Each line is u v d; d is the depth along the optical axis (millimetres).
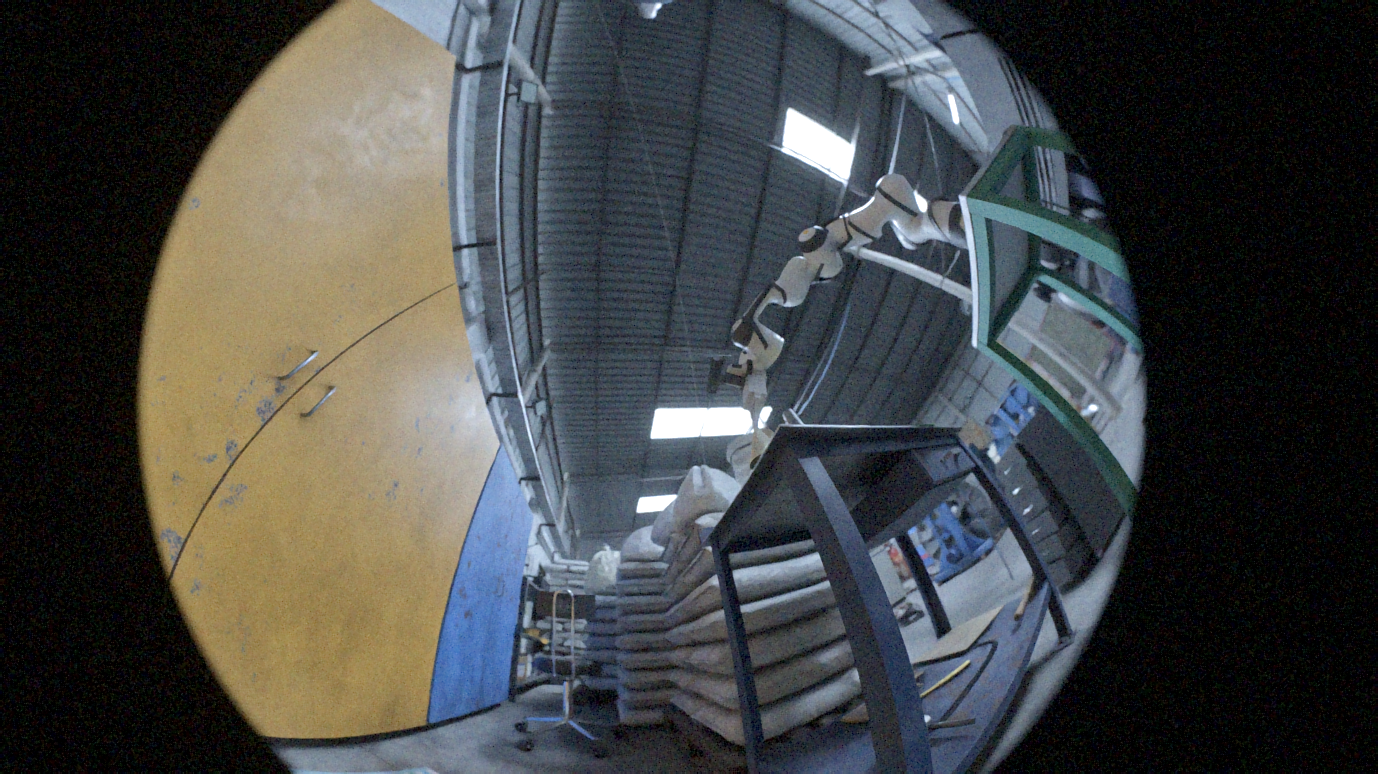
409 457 713
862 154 2969
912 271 2424
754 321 719
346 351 419
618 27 1475
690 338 5796
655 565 1732
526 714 879
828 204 3886
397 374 645
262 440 172
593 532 10931
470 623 914
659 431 7493
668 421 7297
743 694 353
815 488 339
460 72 625
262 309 146
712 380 763
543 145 2893
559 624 3253
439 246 739
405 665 405
